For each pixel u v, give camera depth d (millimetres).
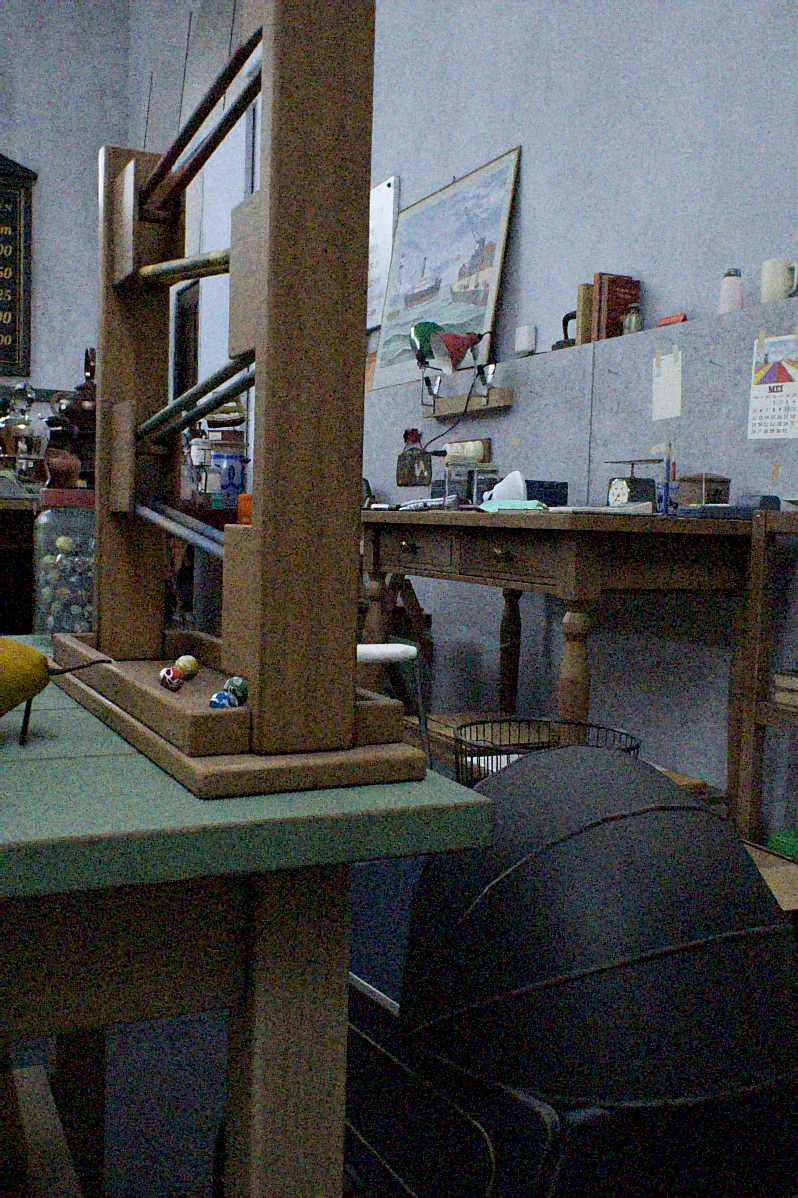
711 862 778
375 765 515
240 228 544
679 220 2813
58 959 473
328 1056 515
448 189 3927
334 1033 515
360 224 507
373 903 1163
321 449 507
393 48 4364
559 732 1971
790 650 2308
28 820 441
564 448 3064
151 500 787
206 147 668
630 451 2797
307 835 460
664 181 2867
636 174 2972
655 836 774
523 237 3489
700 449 2560
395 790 508
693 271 2765
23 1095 1013
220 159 6223
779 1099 780
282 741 509
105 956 481
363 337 512
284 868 456
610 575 2127
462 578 2501
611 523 2041
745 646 2271
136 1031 1620
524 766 842
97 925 479
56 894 420
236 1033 526
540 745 2657
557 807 793
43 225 8745
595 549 2084
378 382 4257
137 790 494
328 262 502
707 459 2538
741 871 792
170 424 768
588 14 3173
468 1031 750
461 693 3192
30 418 2954
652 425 2718
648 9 2927
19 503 2632
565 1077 704
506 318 3582
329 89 496
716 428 2511
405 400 3982
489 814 495
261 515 500
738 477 2447
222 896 501
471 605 3541
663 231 2870
